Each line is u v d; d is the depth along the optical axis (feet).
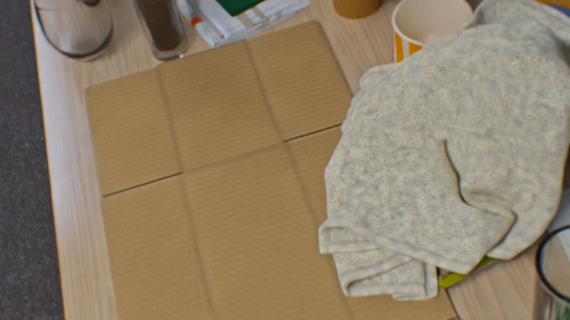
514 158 2.501
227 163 2.875
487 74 2.433
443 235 2.460
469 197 2.529
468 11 2.791
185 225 2.735
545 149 2.356
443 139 2.627
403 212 2.518
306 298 2.498
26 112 7.368
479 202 2.530
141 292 2.597
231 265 2.611
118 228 2.767
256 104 3.029
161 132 3.012
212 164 2.883
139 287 2.610
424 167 2.561
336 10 3.290
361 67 3.102
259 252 2.626
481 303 2.430
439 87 2.576
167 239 2.710
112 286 2.656
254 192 2.778
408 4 2.886
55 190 2.945
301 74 3.091
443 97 2.584
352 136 2.716
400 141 2.670
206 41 3.294
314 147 2.862
